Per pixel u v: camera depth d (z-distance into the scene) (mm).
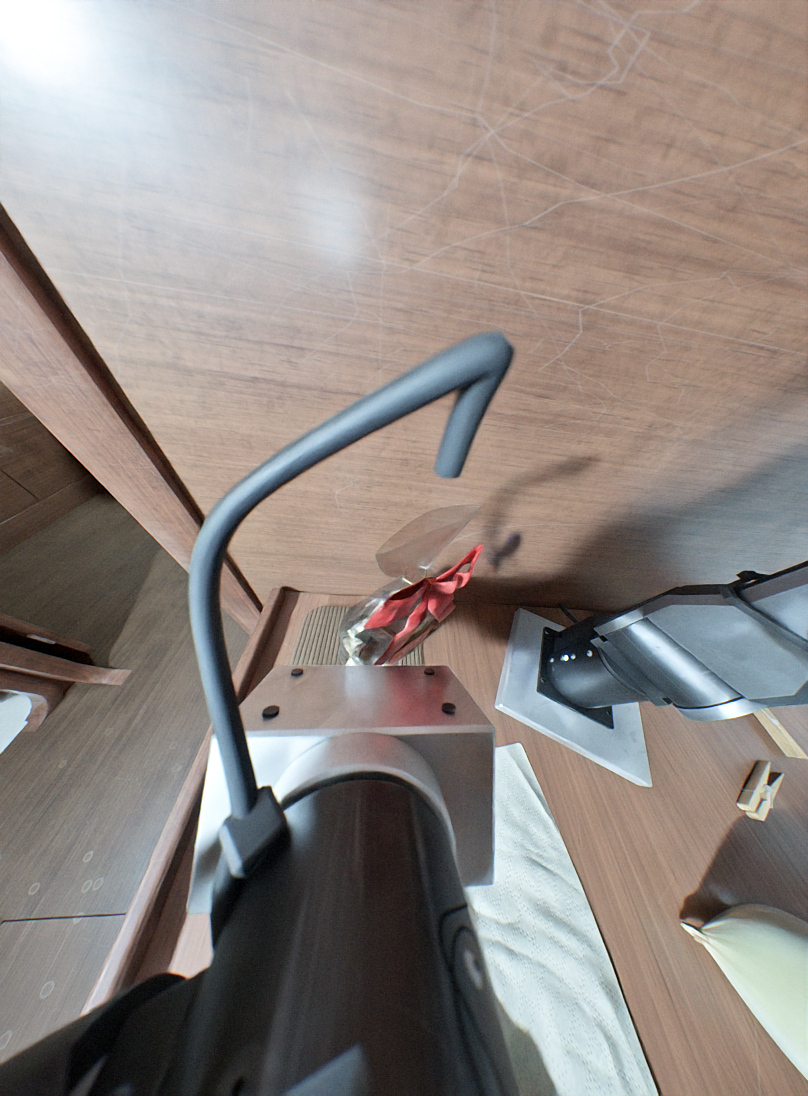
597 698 242
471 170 89
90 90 78
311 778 72
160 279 111
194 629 61
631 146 85
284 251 104
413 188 92
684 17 70
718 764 263
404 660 295
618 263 106
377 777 73
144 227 99
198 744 829
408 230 99
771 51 73
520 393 146
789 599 135
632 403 150
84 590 1147
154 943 155
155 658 990
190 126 83
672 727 283
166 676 952
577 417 157
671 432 164
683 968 173
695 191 92
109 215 97
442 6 69
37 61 75
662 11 69
